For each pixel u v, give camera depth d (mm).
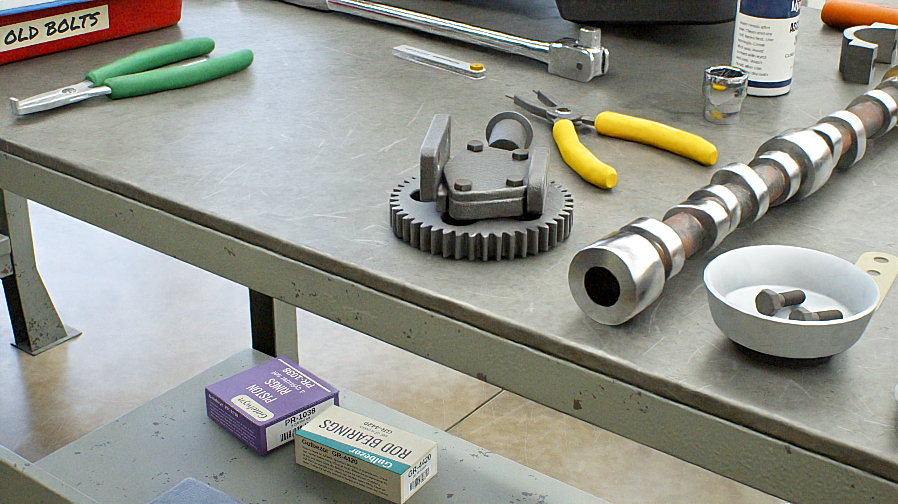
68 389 2212
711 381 644
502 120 865
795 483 620
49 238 2764
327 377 2258
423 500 1543
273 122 980
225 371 1809
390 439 1580
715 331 691
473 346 722
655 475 2001
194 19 1242
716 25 1239
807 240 797
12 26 1094
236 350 2340
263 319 1876
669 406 652
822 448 604
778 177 811
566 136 911
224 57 1075
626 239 689
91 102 1019
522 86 1064
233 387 1685
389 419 1702
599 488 1970
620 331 690
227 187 864
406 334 752
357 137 952
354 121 984
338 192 858
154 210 862
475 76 1078
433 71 1098
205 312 2469
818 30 1229
